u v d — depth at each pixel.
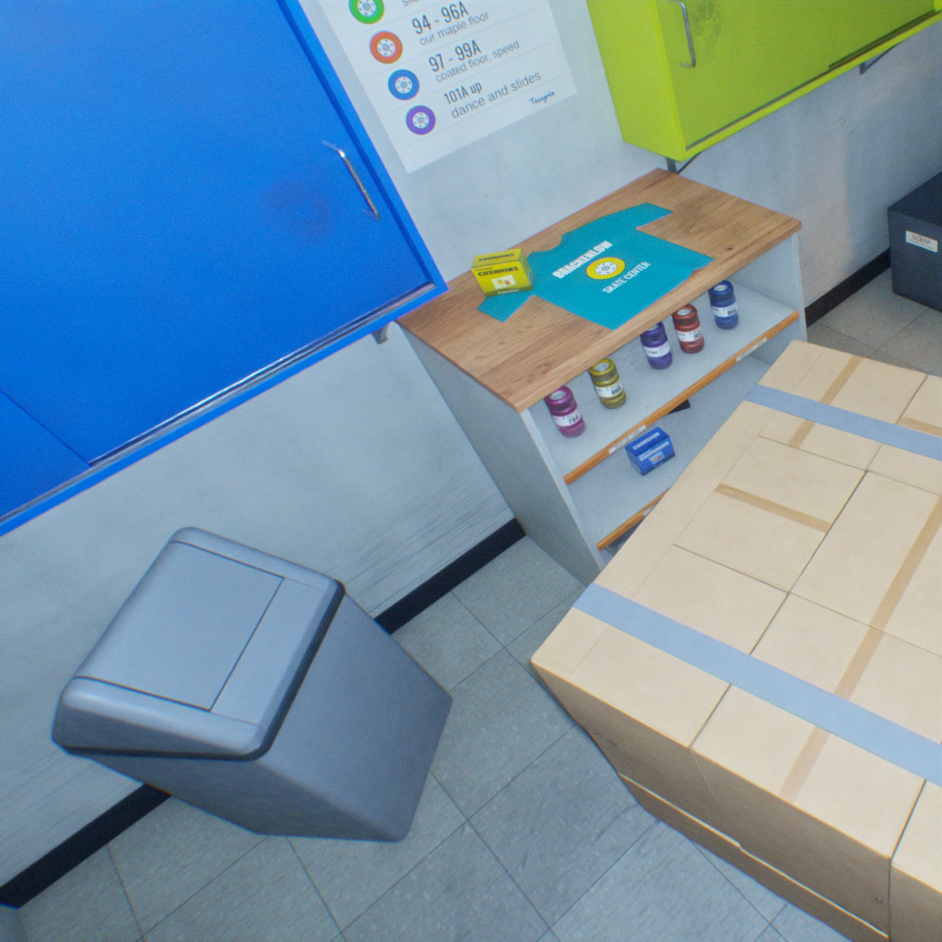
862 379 1.455
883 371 1.463
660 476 1.996
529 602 2.203
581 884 1.680
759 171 2.332
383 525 1.992
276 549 1.812
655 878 1.671
